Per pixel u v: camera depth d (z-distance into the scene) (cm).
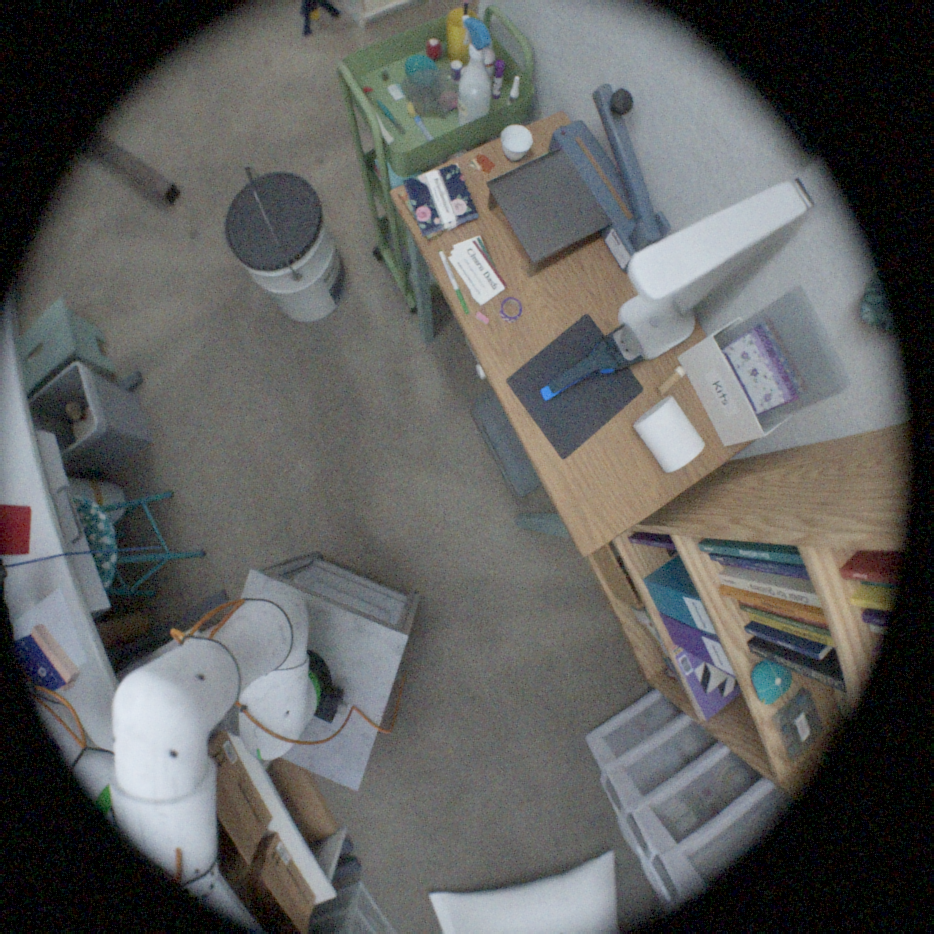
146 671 39.7
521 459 154.9
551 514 110.5
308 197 126.5
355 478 157.4
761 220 45.9
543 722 148.5
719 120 58.3
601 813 144.8
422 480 157.4
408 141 94.6
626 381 83.2
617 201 80.2
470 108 88.3
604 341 77.5
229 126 173.5
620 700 149.3
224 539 155.0
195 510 156.0
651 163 77.2
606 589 144.8
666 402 73.9
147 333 163.3
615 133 69.8
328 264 140.7
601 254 86.1
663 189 77.9
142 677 38.7
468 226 86.6
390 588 142.1
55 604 81.2
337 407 160.1
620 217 80.0
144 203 169.7
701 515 74.0
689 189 72.0
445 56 97.5
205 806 39.9
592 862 138.5
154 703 37.5
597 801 145.3
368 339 162.8
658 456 77.1
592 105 83.0
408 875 142.2
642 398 83.0
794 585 59.1
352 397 160.5
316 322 163.5
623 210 80.0
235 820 100.5
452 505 156.4
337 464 157.9
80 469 140.6
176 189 169.9
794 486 59.2
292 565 121.4
